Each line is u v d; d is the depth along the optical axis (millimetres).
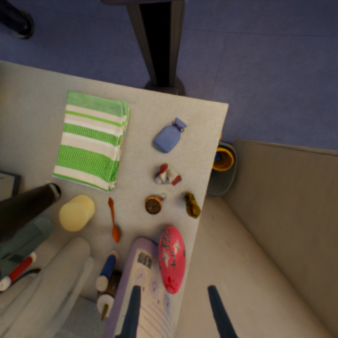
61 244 265
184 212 223
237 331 276
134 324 108
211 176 920
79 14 1071
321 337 308
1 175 252
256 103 907
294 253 398
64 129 234
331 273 325
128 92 226
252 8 883
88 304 254
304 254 375
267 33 877
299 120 877
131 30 1013
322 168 370
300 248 386
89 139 231
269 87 891
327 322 324
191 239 224
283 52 869
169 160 221
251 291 349
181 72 972
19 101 261
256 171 589
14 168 272
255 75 899
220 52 924
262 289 361
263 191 533
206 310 291
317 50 844
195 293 313
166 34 396
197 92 963
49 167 260
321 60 844
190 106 211
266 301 338
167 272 157
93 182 222
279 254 436
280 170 481
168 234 196
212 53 932
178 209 224
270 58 881
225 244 470
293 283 391
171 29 377
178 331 255
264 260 450
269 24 873
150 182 229
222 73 929
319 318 336
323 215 351
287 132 890
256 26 884
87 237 255
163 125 220
